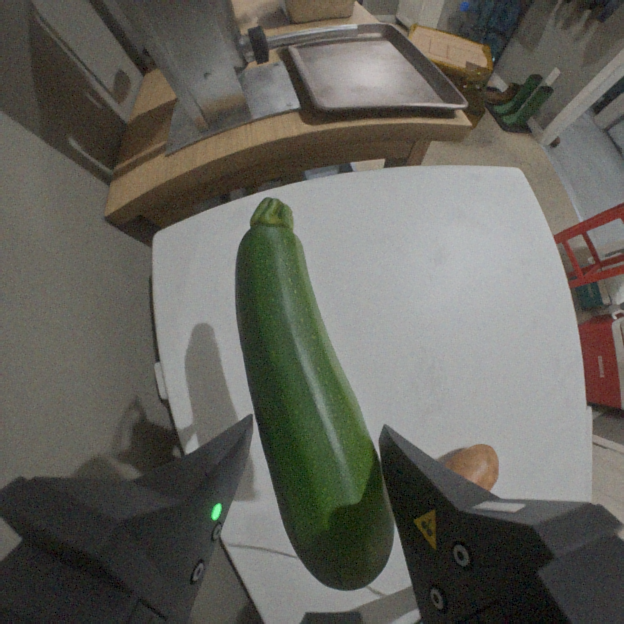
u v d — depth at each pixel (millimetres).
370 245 260
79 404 192
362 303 254
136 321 351
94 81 214
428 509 50
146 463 269
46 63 135
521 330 232
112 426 234
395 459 77
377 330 250
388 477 78
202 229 281
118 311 308
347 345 250
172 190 292
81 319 227
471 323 241
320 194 273
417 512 55
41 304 166
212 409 254
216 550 310
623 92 811
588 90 642
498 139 1173
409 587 195
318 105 230
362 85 261
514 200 252
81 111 203
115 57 247
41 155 156
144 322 373
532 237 244
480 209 255
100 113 241
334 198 271
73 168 208
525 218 247
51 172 173
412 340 245
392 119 249
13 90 110
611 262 683
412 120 247
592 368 850
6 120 110
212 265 273
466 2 765
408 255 256
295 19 297
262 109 260
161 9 101
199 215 286
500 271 244
